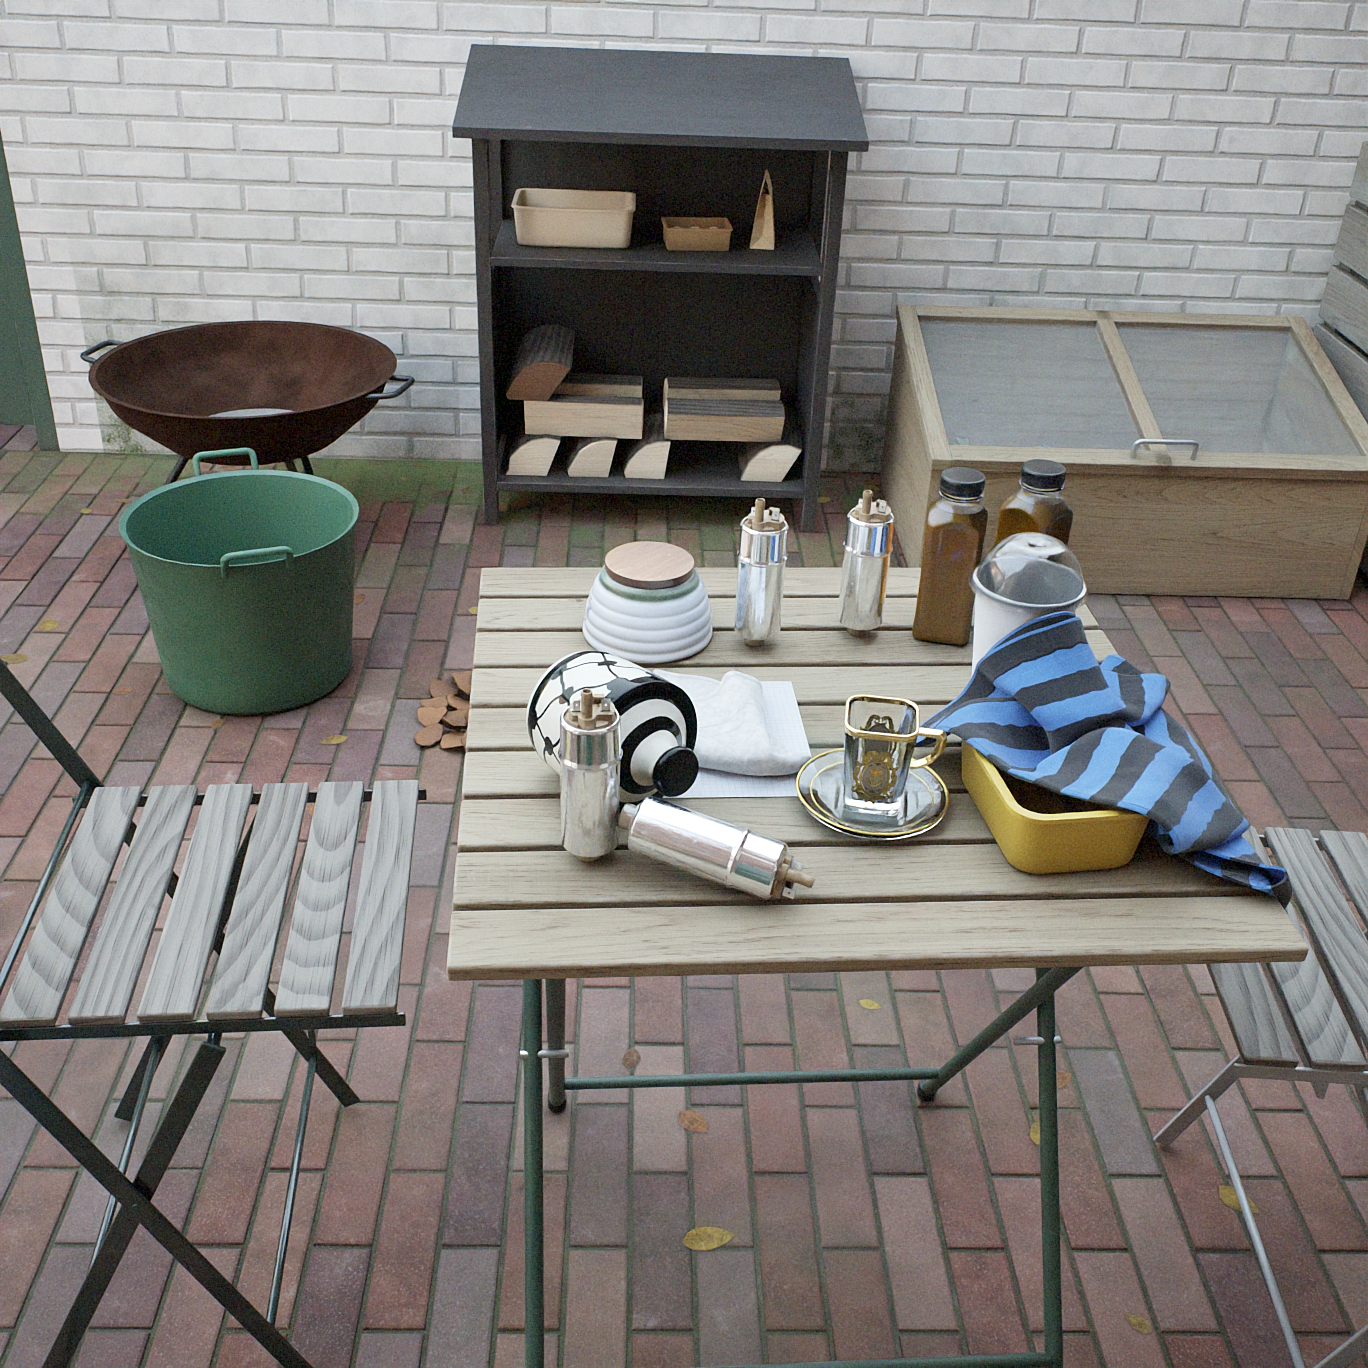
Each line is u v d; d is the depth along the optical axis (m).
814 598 1.483
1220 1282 1.647
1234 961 1.054
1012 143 3.218
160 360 3.122
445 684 2.659
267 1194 1.702
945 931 1.054
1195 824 1.095
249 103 3.141
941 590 1.383
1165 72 3.152
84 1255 1.622
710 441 3.460
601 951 1.022
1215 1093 1.761
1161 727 1.275
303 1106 1.696
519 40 3.091
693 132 2.819
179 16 3.053
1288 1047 1.269
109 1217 1.513
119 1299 1.577
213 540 2.717
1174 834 1.065
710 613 1.404
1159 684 1.315
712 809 1.169
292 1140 1.770
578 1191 1.721
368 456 3.548
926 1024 1.977
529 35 3.087
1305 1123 1.853
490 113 2.843
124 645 2.755
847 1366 1.432
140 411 2.765
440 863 2.234
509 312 3.350
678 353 3.407
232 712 2.548
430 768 2.448
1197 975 2.082
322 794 1.533
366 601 2.937
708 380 3.305
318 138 3.180
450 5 3.055
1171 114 3.195
